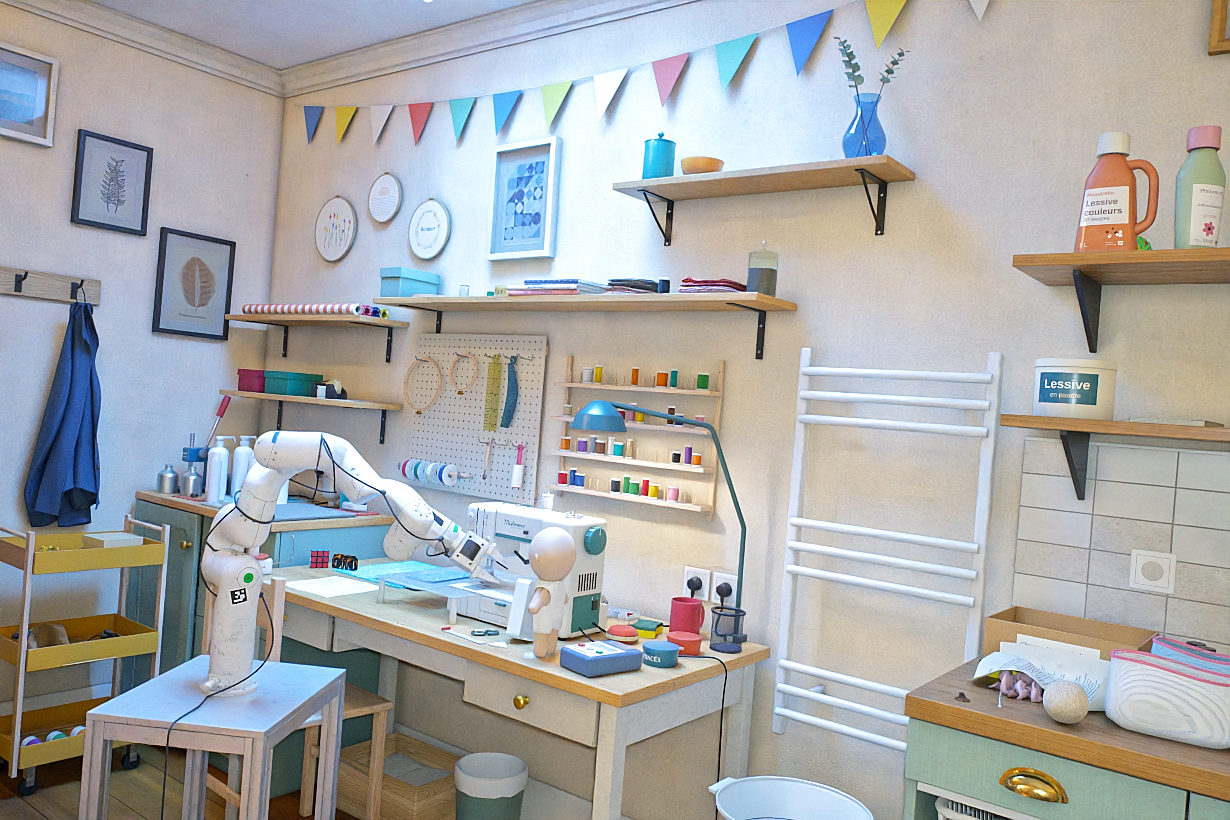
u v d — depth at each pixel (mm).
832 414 2441
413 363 3378
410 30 3373
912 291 2327
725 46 2670
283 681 2298
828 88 2488
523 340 3089
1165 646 1668
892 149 2375
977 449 2216
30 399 3323
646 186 2614
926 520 2281
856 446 2397
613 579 2845
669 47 2807
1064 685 1536
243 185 3900
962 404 2154
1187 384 1965
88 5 3334
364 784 2993
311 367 3816
